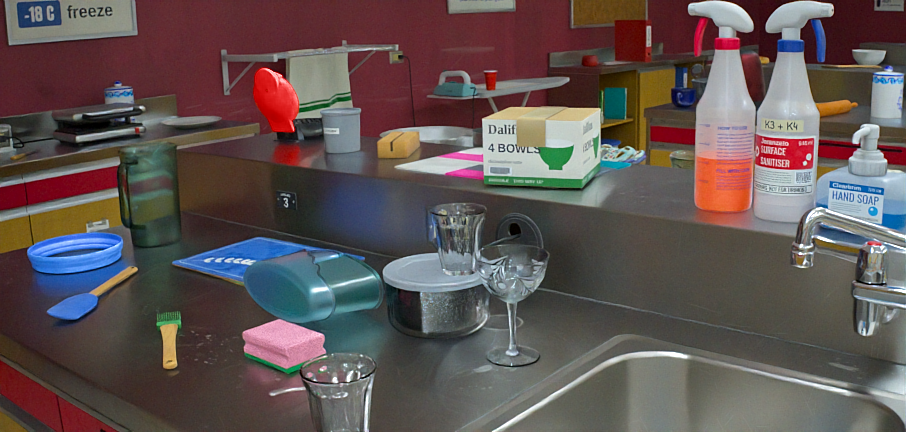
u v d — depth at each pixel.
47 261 1.550
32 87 3.484
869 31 8.651
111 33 3.710
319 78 4.453
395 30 5.087
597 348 1.149
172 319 1.284
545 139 1.430
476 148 1.860
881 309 0.995
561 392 1.031
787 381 1.036
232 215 1.911
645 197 1.366
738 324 1.195
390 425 0.961
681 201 1.332
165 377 1.101
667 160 3.732
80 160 3.037
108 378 1.099
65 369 1.135
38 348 1.203
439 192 1.505
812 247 0.896
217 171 1.915
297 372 1.110
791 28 1.147
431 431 0.945
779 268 1.141
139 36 3.836
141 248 1.724
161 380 1.091
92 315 1.338
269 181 1.802
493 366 1.112
